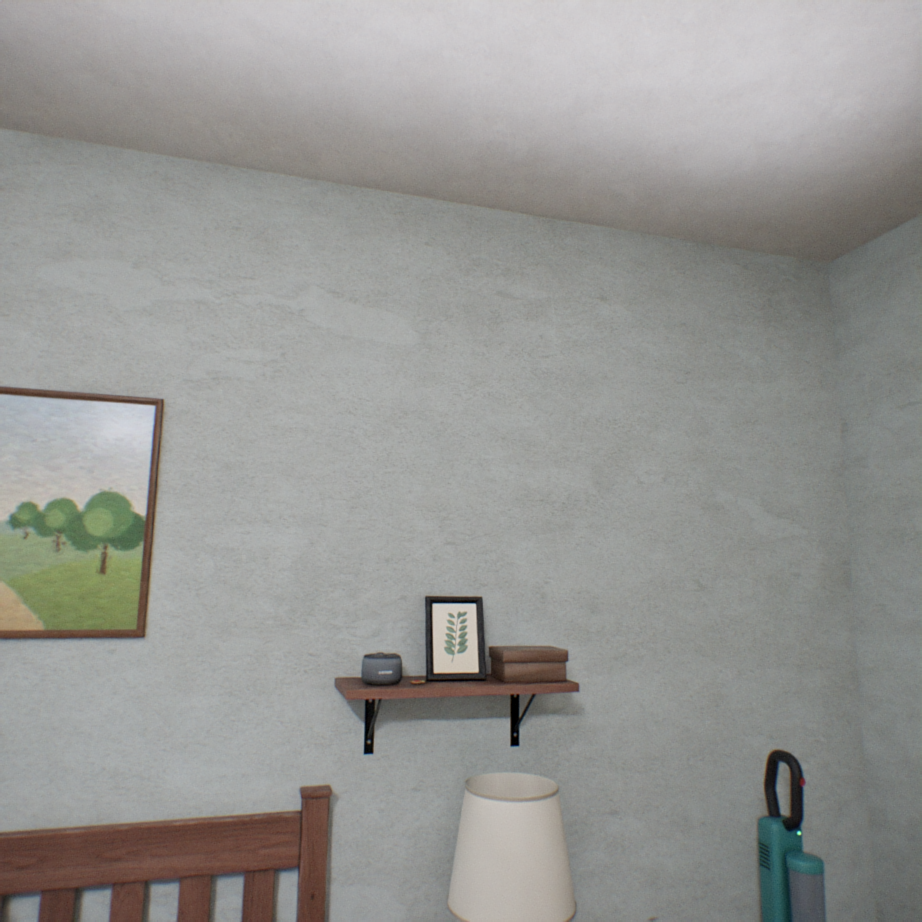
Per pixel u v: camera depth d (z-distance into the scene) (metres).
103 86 1.437
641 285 1.984
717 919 1.768
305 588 1.612
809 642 1.963
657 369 1.957
